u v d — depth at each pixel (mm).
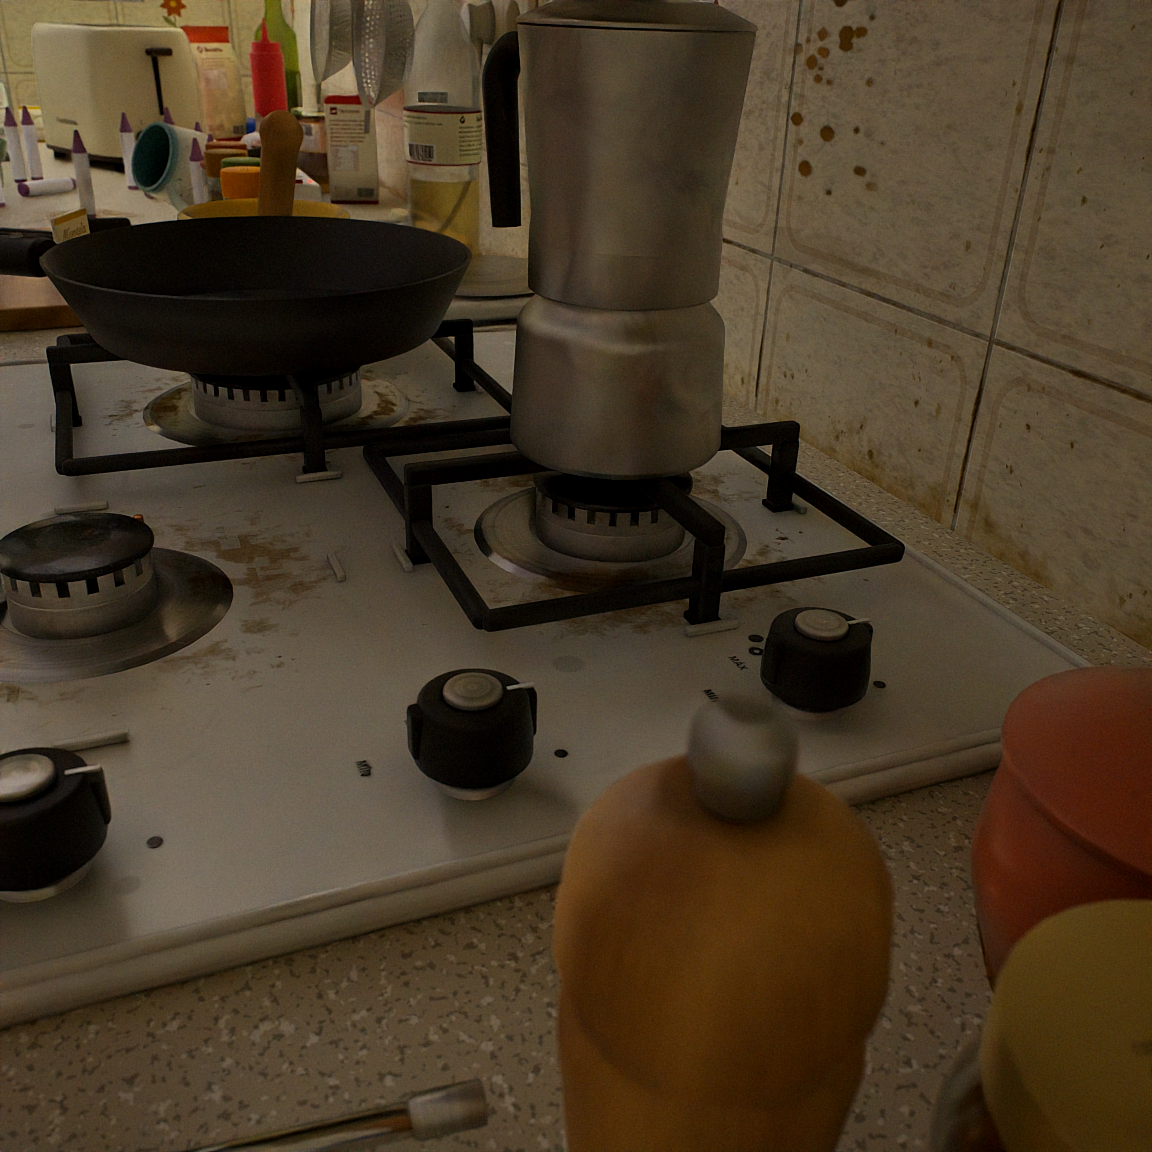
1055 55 472
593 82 408
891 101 572
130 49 1574
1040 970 171
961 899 334
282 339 563
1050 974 170
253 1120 260
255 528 527
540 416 475
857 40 589
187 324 551
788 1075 150
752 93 688
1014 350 519
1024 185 498
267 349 566
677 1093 154
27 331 854
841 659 382
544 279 458
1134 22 435
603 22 396
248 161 992
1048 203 487
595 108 412
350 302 561
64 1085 267
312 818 341
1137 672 285
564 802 352
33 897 306
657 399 460
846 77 602
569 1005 172
